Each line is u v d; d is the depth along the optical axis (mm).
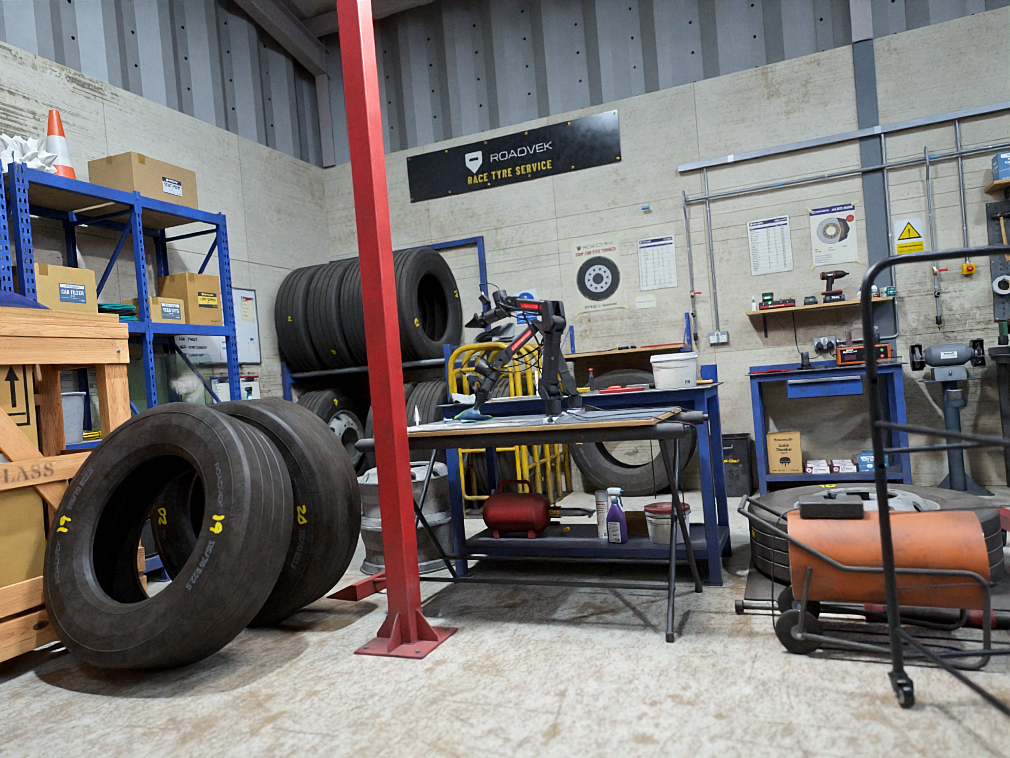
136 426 2911
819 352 5292
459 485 3691
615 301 5857
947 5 4962
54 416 3483
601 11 5871
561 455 6084
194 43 5664
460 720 2120
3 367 2872
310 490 2973
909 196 5043
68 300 3778
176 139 5292
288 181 6432
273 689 2465
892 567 2012
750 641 2533
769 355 5424
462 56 6393
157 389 4962
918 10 5056
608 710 2106
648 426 2587
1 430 2821
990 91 4850
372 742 2036
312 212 6719
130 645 2515
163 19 5328
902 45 5035
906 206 5051
